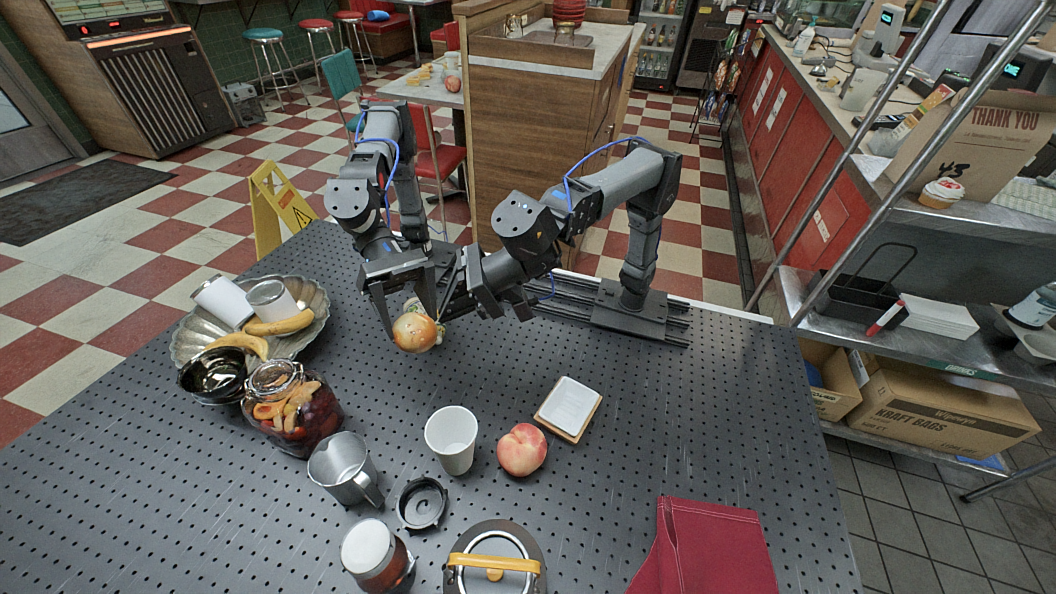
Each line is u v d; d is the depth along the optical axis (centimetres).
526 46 150.0
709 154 359.6
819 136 179.3
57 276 208.1
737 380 89.9
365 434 77.1
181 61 301.6
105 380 83.6
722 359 94.2
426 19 576.6
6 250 222.0
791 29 284.3
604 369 90.7
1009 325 112.2
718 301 213.7
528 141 174.7
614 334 98.8
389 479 70.9
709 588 60.6
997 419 118.2
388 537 49.9
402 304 104.4
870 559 126.4
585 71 149.3
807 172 182.2
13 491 67.3
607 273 227.7
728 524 67.4
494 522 60.8
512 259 52.5
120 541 62.5
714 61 449.7
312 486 69.6
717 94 482.0
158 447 73.6
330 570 60.7
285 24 437.8
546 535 65.3
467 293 56.3
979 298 130.6
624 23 224.2
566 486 71.2
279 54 439.5
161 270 214.8
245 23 396.0
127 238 234.4
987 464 130.1
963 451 130.0
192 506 66.7
